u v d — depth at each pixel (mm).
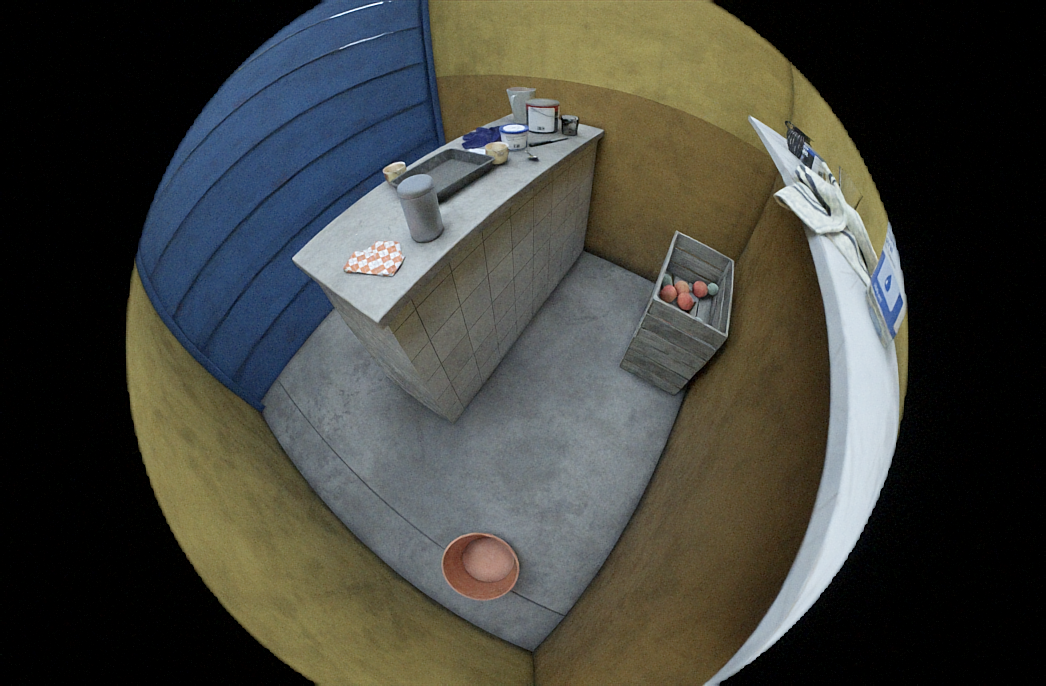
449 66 1249
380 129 1360
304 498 1007
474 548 1099
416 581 1005
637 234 1629
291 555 538
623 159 1311
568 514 1173
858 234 145
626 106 1057
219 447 629
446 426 1395
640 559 752
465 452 1331
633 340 1312
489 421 1405
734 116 753
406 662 387
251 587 239
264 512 613
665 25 536
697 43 533
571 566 1046
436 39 1071
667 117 985
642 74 863
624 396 1443
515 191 886
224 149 551
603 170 1431
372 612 570
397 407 1446
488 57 1119
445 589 993
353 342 1652
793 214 626
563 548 1093
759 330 769
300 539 673
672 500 839
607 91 1038
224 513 387
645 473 1242
